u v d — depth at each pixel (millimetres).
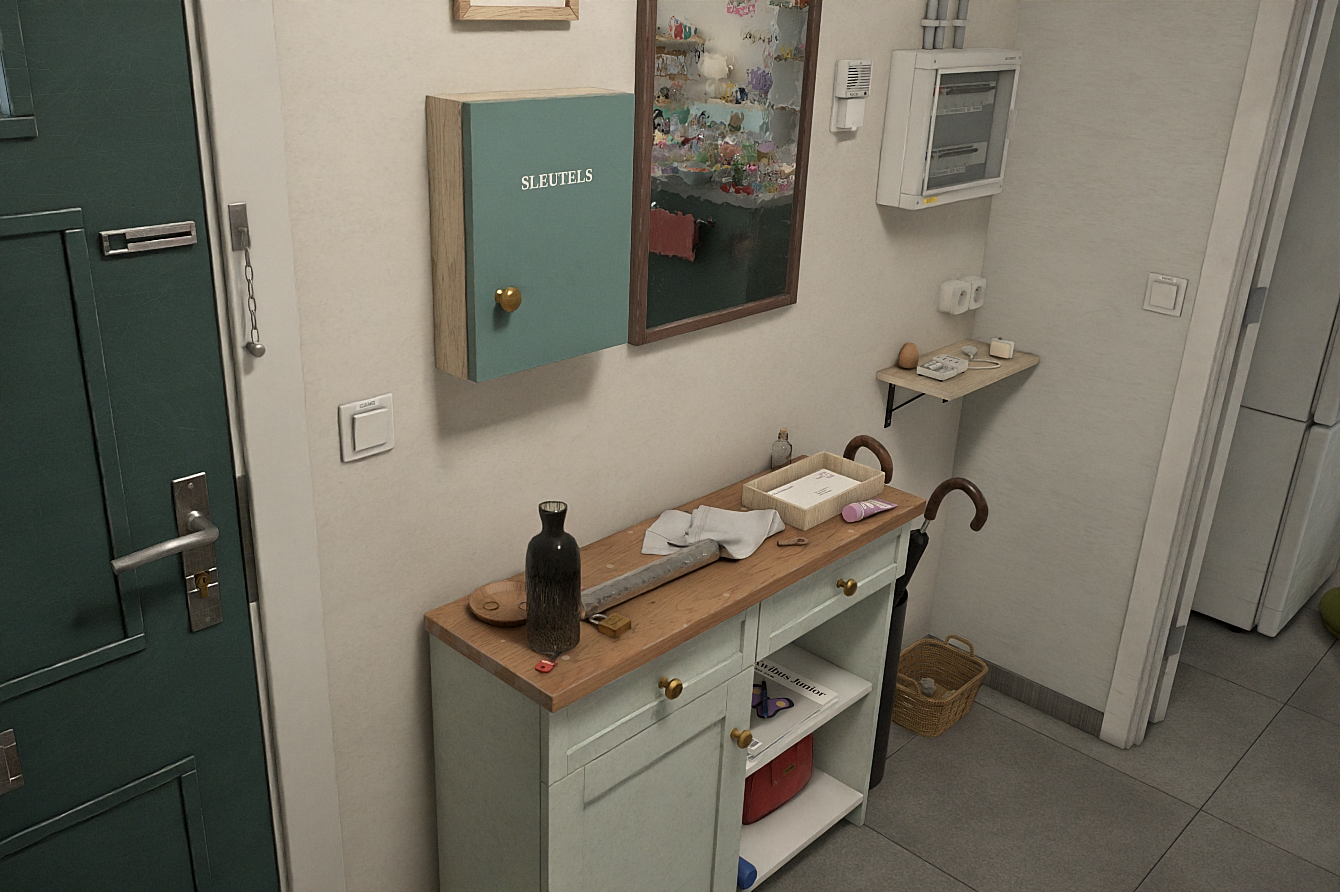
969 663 2981
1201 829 2575
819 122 2160
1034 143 2622
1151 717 2929
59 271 1256
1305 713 3010
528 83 1643
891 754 2784
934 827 2547
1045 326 2713
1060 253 2644
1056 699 2930
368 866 1861
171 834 1570
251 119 1347
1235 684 3124
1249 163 2311
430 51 1513
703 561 1917
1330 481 3215
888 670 2537
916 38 2311
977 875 2415
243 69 1323
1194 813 2625
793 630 2043
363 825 1827
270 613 1564
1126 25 2421
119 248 1296
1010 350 2682
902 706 2862
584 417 1926
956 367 2550
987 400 2868
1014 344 2780
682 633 1761
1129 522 2689
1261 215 2363
